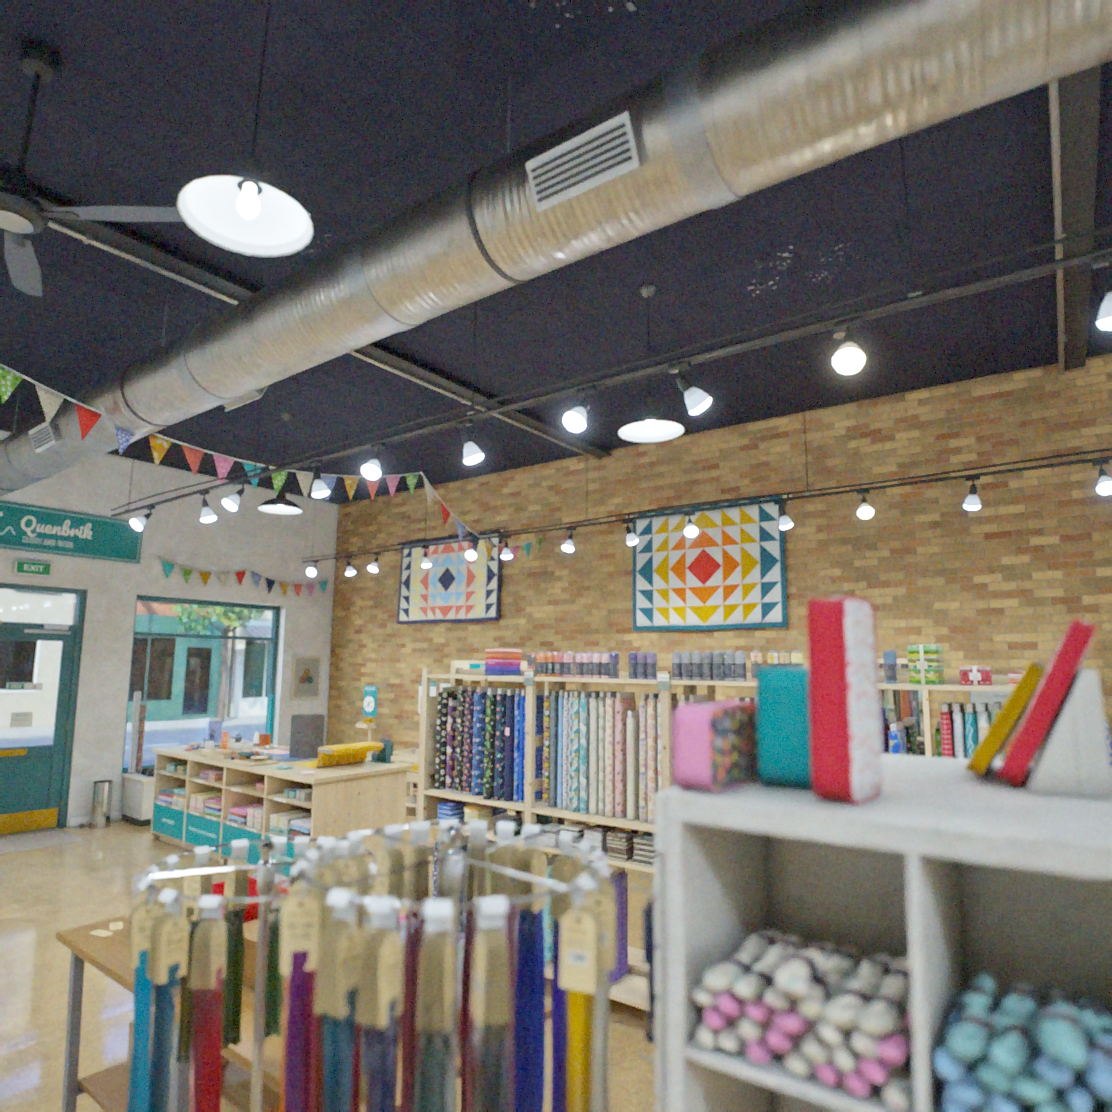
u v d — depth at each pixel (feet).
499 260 8.478
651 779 12.006
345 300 9.826
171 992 4.561
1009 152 10.350
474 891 5.091
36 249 13.059
